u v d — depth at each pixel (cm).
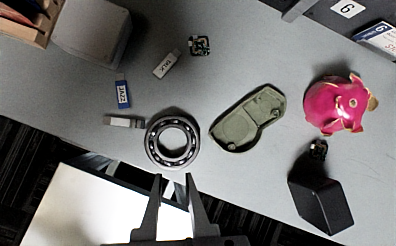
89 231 48.5
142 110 40.5
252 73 43.7
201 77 42.2
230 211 134.3
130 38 40.5
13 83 37.5
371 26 39.3
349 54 46.9
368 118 47.2
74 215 48.1
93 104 39.3
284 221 43.9
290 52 45.0
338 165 45.9
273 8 44.7
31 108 37.8
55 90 38.5
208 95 42.3
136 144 40.2
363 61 47.4
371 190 46.9
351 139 46.5
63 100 38.6
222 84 42.8
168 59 40.6
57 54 38.7
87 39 34.2
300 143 44.8
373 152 47.2
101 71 39.7
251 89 43.6
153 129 39.2
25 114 37.7
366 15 37.5
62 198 47.9
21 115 37.6
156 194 23.3
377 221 46.9
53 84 38.4
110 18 34.8
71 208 48.1
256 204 43.2
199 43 41.9
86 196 48.6
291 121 44.7
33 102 37.9
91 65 39.4
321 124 42.4
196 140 40.0
